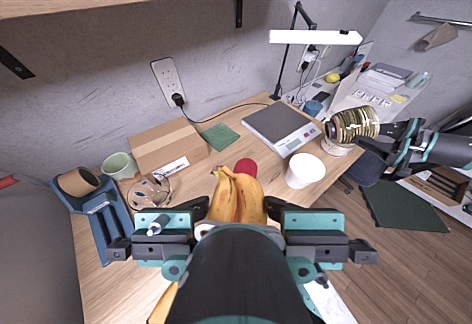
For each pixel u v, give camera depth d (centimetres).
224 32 50.5
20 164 41.3
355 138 31.0
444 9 91.7
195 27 44.3
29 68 31.2
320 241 9.8
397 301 90.5
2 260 29.6
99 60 36.7
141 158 46.0
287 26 65.2
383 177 98.7
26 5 18.0
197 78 56.0
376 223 115.0
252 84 77.3
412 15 98.1
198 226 8.9
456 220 117.3
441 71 104.6
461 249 105.8
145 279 35.2
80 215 44.3
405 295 92.0
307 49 84.1
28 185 43.8
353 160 54.7
